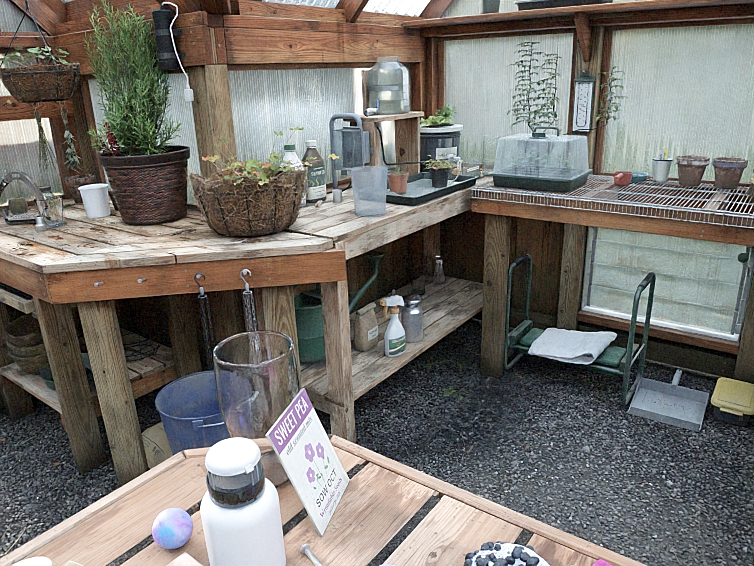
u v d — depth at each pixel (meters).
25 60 1.807
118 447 1.740
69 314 1.764
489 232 2.235
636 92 2.227
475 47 2.564
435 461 1.915
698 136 2.143
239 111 1.945
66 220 1.975
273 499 0.470
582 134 2.332
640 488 1.747
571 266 2.525
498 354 2.373
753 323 2.153
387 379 2.439
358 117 2.167
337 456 0.603
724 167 1.954
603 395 2.251
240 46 1.816
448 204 2.133
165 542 0.509
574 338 2.364
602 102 2.194
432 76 2.660
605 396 2.243
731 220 1.692
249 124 1.989
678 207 1.765
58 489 1.831
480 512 0.558
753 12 1.846
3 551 1.580
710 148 2.131
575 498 1.715
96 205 1.979
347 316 1.749
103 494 1.801
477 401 2.247
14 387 2.189
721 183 1.989
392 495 0.586
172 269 1.543
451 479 1.819
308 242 1.591
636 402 2.183
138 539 0.538
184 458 0.657
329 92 2.281
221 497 0.447
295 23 1.982
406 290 2.742
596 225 1.940
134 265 1.518
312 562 0.507
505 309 2.325
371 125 2.165
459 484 1.798
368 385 1.917
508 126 2.581
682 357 2.393
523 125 2.539
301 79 2.147
